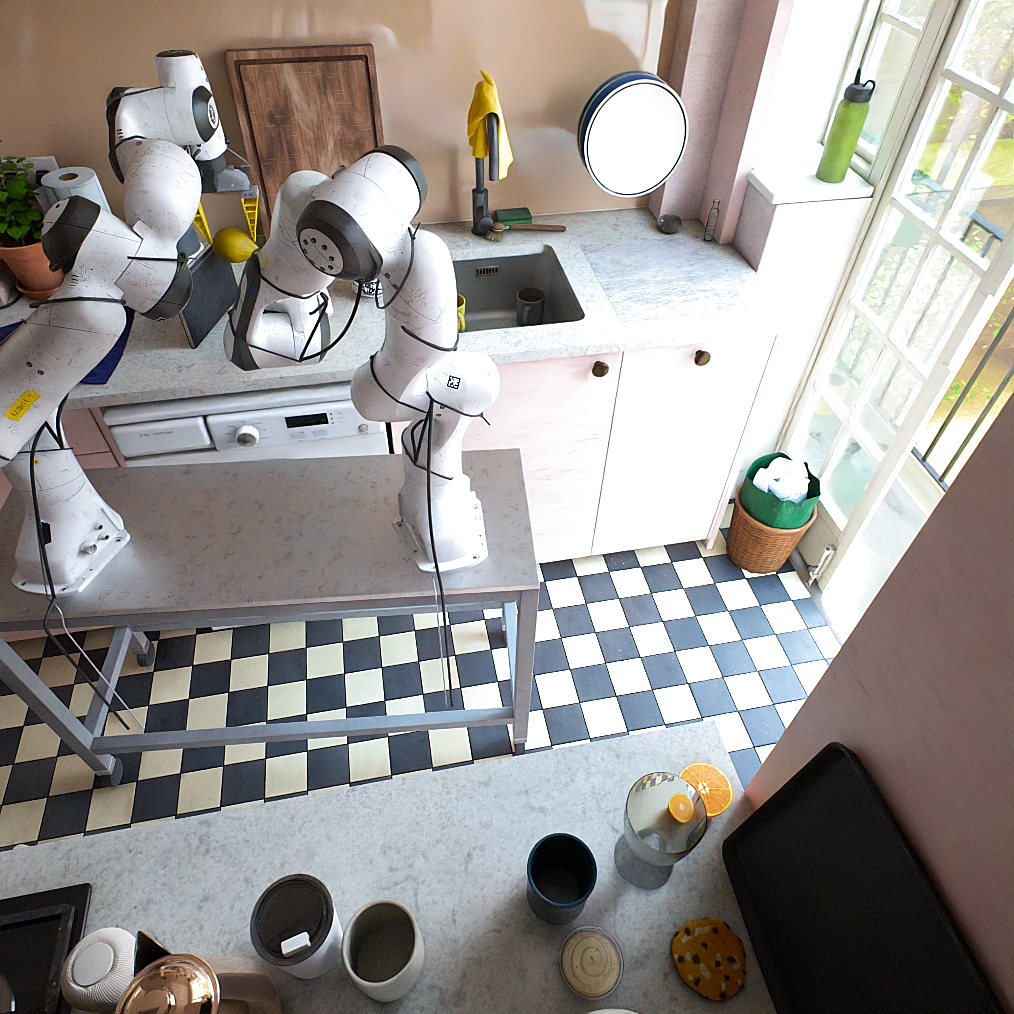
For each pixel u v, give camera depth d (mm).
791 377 2221
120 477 1548
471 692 2053
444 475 1335
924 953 623
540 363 1713
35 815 1805
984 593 520
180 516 1475
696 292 1834
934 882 616
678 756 1005
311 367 1598
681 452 2042
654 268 1913
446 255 1001
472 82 1821
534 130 1936
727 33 1766
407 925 836
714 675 2102
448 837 927
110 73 1660
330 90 1722
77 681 2057
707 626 2217
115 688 2044
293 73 1686
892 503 2584
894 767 649
